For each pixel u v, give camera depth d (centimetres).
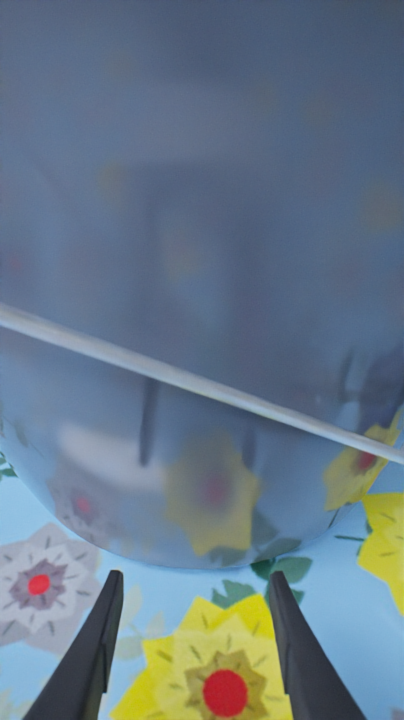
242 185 11.0
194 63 9.4
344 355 15.2
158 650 23.8
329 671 14.8
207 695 22.4
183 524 21.3
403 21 9.4
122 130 10.3
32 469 21.6
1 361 16.2
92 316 13.7
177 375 13.1
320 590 25.7
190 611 25.0
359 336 14.8
